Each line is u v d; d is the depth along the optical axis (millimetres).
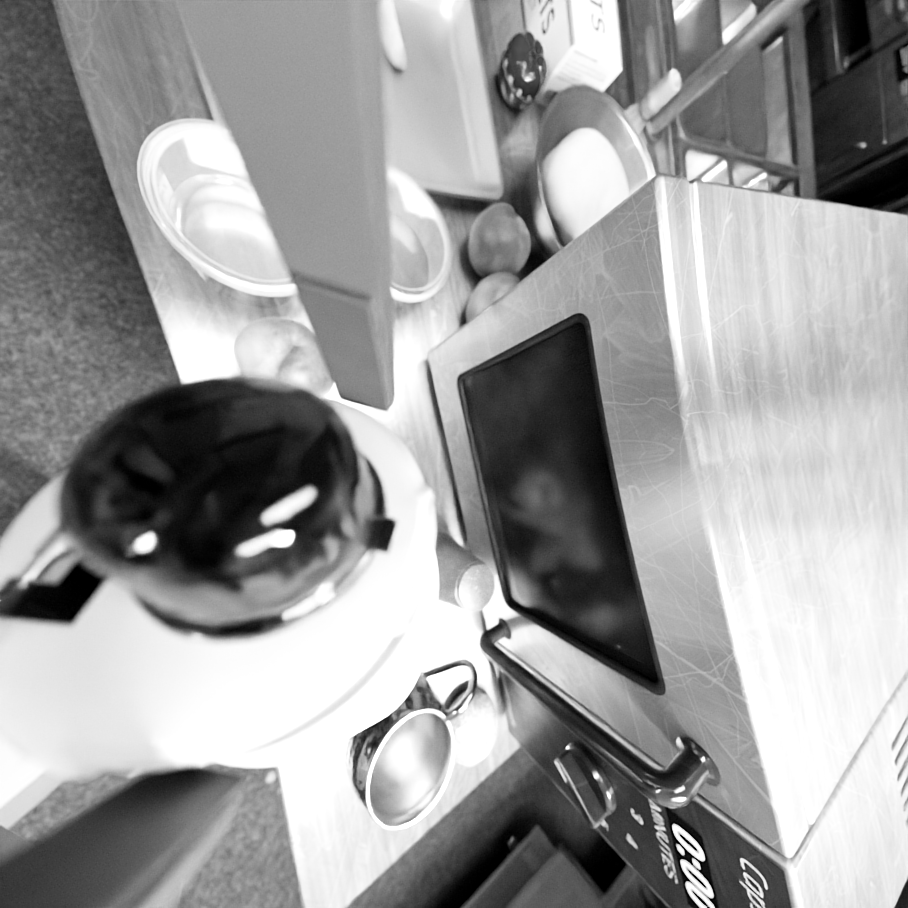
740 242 236
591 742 278
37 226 972
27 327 953
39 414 953
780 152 1045
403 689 116
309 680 52
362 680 67
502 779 1569
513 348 311
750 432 238
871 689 298
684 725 260
